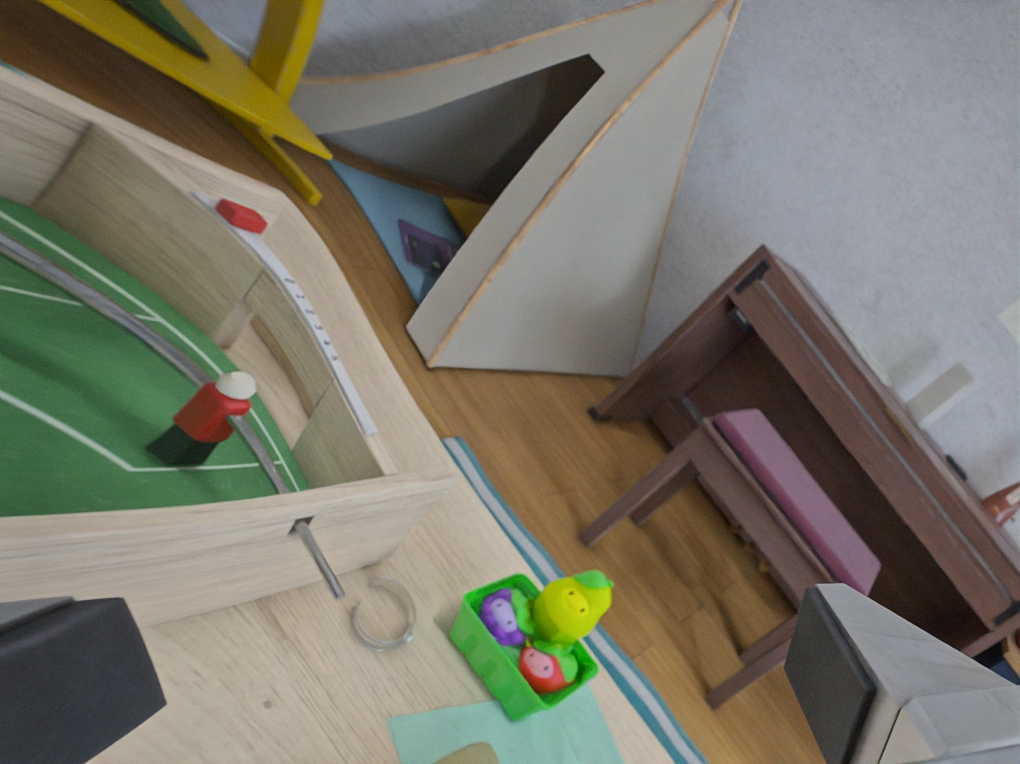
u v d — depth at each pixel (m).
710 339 2.116
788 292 1.829
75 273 0.421
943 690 0.094
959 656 0.104
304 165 1.610
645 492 1.546
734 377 2.359
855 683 0.096
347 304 0.621
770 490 1.464
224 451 0.390
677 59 1.649
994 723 0.085
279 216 0.617
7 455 0.339
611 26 1.623
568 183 1.607
